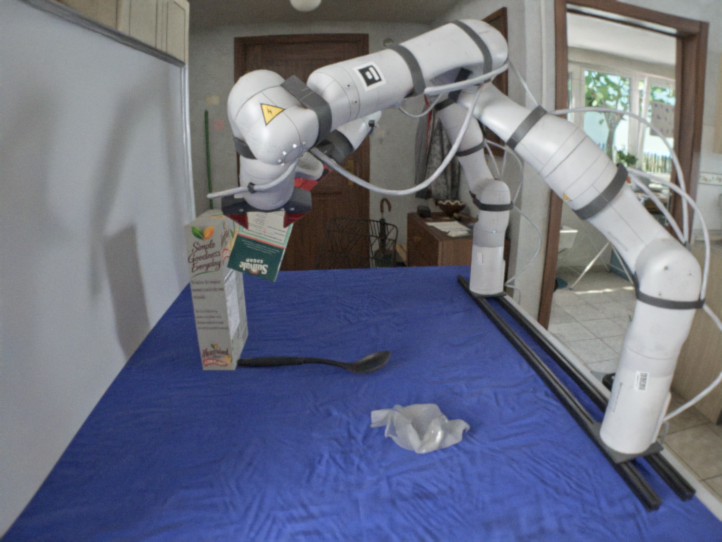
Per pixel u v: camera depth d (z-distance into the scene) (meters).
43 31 0.567
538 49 1.641
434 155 2.581
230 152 3.161
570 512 0.528
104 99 0.826
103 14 1.093
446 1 2.412
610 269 4.255
